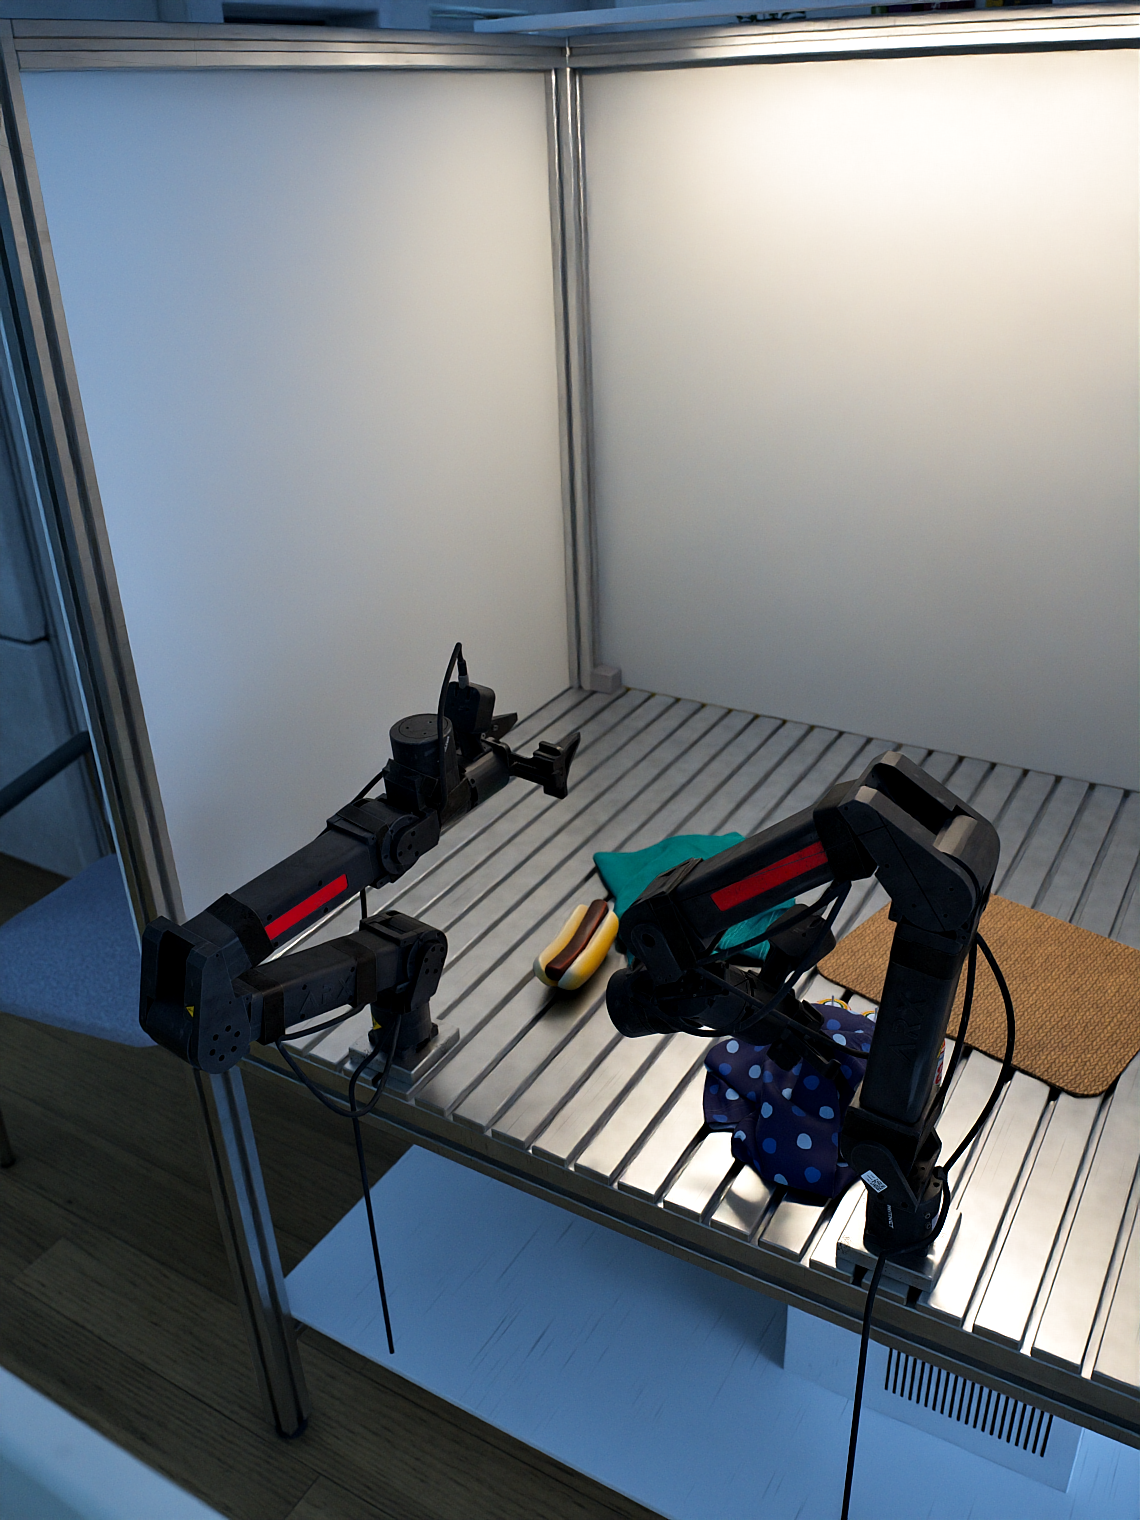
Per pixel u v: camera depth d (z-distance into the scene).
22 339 1.148
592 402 1.988
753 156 1.708
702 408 1.899
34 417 1.176
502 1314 1.736
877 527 1.832
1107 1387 0.978
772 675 2.023
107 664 1.279
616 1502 1.727
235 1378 1.925
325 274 1.486
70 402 1.178
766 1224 1.142
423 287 1.643
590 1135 1.246
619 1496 1.734
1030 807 1.763
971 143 1.562
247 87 1.327
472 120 1.657
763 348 1.812
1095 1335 1.020
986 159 1.561
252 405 1.430
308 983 1.178
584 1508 1.721
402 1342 1.701
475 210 1.703
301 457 1.515
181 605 1.401
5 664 2.930
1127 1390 0.968
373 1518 1.719
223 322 1.368
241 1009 1.096
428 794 1.242
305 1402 1.829
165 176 1.263
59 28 1.085
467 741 1.308
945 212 1.611
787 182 1.699
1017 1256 1.081
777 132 1.678
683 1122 1.246
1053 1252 1.098
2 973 2.099
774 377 1.821
